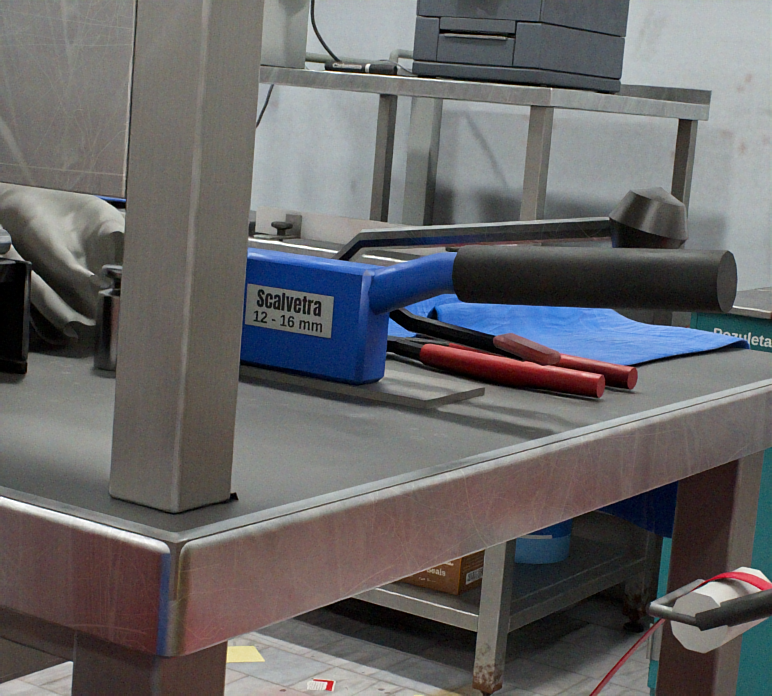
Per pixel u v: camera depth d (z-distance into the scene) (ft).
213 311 1.788
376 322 2.612
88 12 1.793
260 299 2.671
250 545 1.797
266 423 2.320
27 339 2.522
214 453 1.827
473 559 9.866
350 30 12.649
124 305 1.799
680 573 3.398
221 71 1.739
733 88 11.042
